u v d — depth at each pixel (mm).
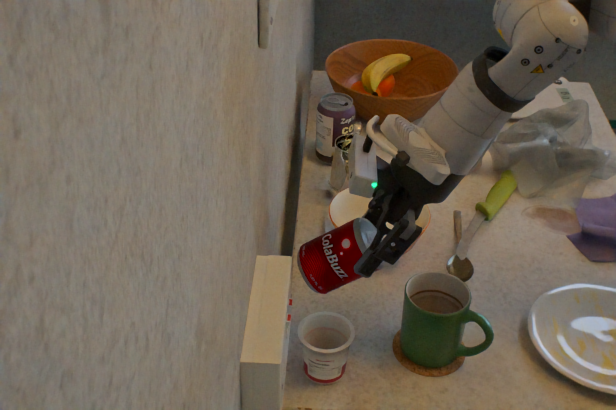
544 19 744
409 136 817
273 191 1011
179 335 397
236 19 558
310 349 956
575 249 1220
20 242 185
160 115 328
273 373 702
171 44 343
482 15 2421
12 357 184
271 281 780
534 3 761
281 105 1083
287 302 761
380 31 2468
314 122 1511
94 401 253
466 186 1350
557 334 1062
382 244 874
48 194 202
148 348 327
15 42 177
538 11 752
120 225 274
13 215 180
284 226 1307
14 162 179
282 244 1275
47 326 206
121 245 276
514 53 762
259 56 739
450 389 991
